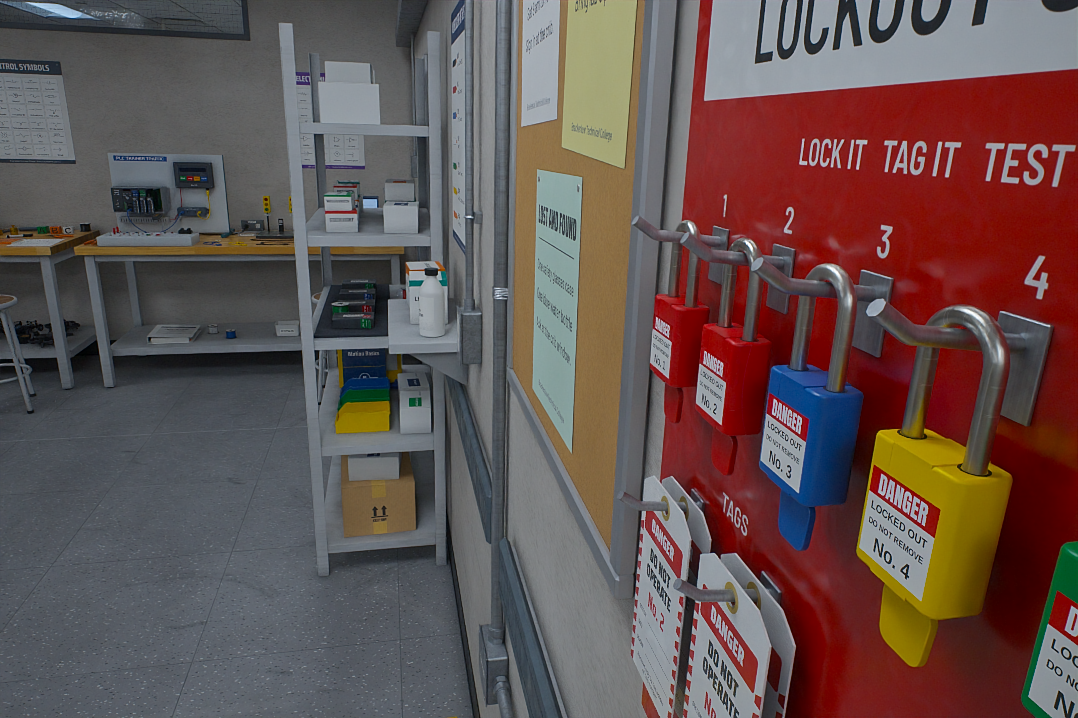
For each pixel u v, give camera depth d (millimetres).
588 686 775
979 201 226
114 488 3229
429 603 2509
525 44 933
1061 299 200
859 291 271
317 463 2514
